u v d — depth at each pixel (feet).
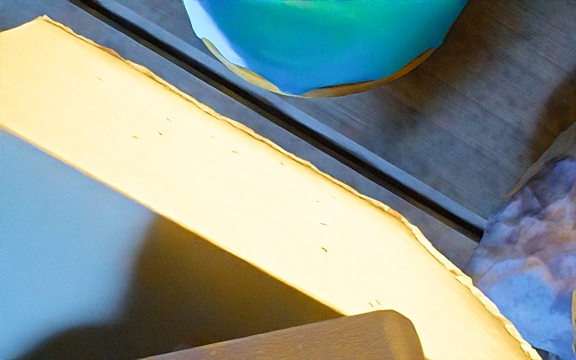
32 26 0.786
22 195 0.489
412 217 1.131
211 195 0.588
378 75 1.078
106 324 0.503
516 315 0.992
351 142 1.143
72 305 0.500
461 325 0.635
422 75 1.174
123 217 0.494
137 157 0.575
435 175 1.146
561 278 0.969
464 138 1.162
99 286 0.499
